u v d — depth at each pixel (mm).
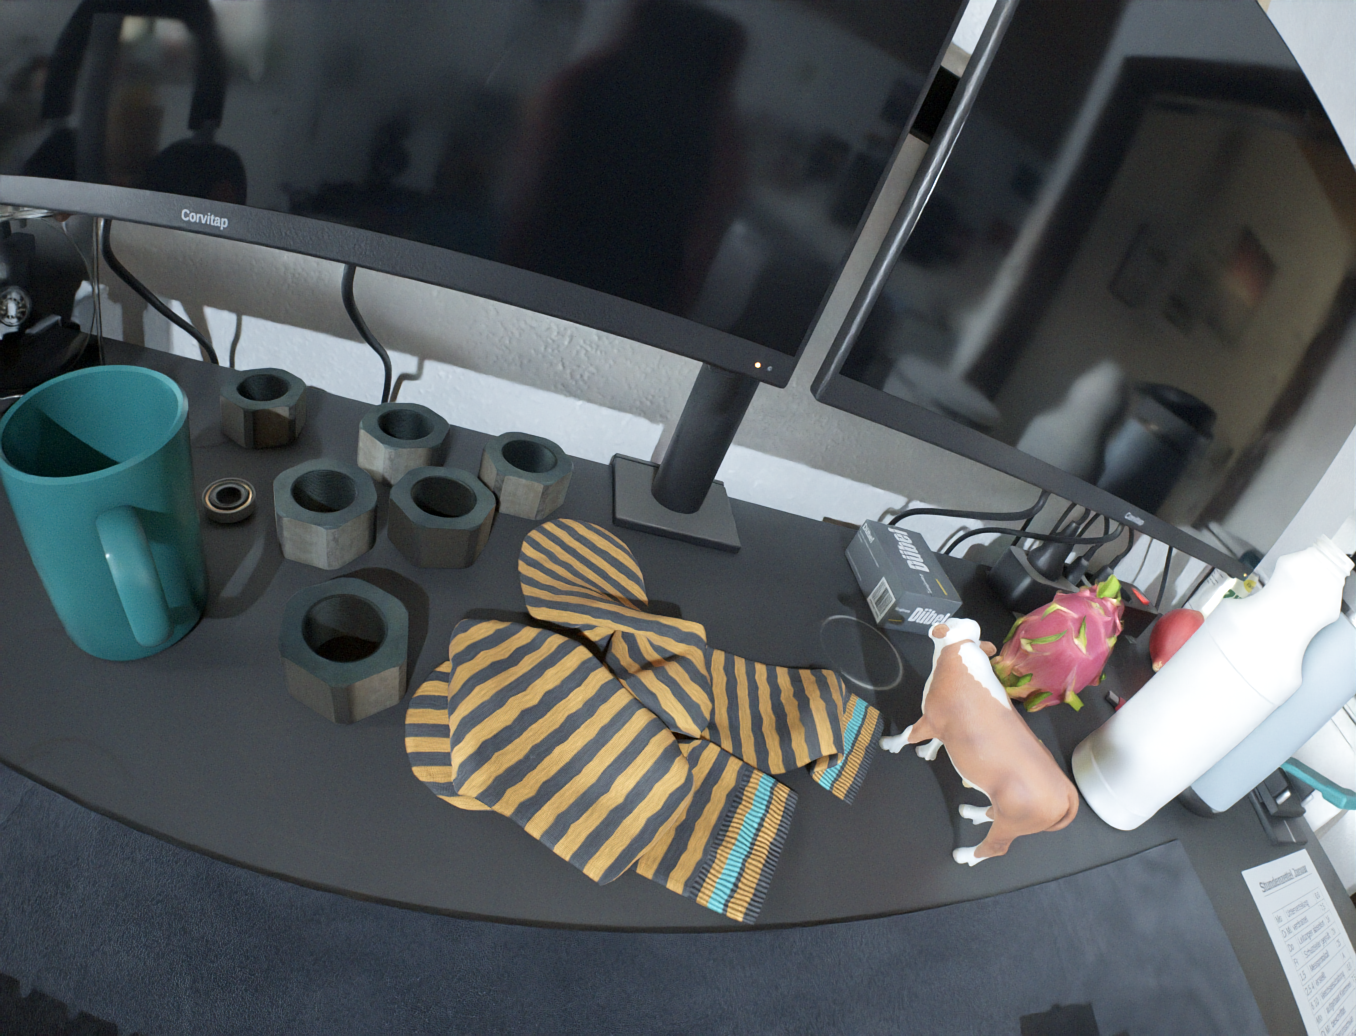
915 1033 163
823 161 199
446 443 347
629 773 216
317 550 247
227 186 170
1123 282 235
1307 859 313
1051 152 197
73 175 143
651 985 160
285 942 123
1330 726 409
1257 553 392
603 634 292
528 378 419
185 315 342
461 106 173
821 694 293
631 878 196
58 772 118
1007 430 281
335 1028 109
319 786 174
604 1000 151
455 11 151
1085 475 306
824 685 302
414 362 399
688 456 378
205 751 160
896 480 510
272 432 298
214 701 177
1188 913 239
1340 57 250
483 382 416
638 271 219
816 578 413
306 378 392
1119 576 645
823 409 460
